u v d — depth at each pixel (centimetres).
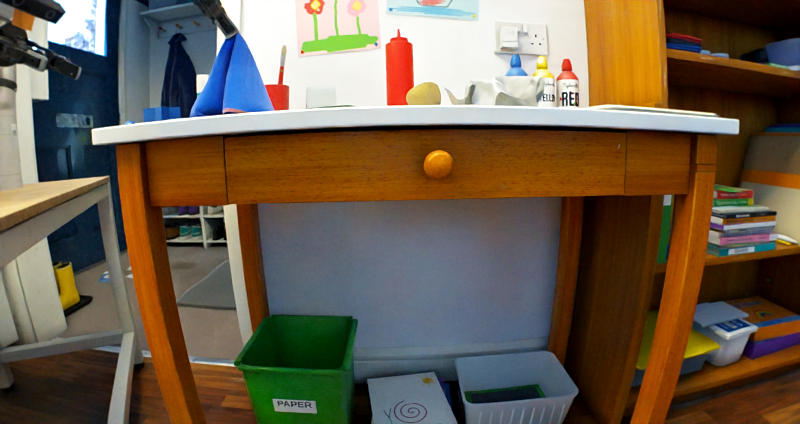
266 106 48.7
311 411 66.2
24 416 66.4
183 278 178.5
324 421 66.8
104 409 75.7
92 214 192.3
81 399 77.7
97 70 190.0
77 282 162.9
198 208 249.0
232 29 47.0
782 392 66.4
